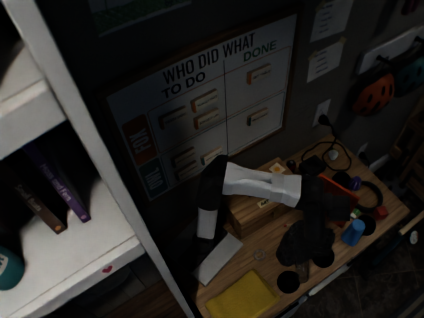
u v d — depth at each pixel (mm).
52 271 520
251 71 810
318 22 815
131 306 1490
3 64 269
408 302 1852
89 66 580
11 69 264
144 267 1347
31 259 532
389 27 1008
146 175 915
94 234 543
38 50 219
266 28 723
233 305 1098
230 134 986
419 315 1813
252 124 985
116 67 616
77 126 295
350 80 1145
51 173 427
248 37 718
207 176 821
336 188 1058
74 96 268
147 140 811
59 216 544
